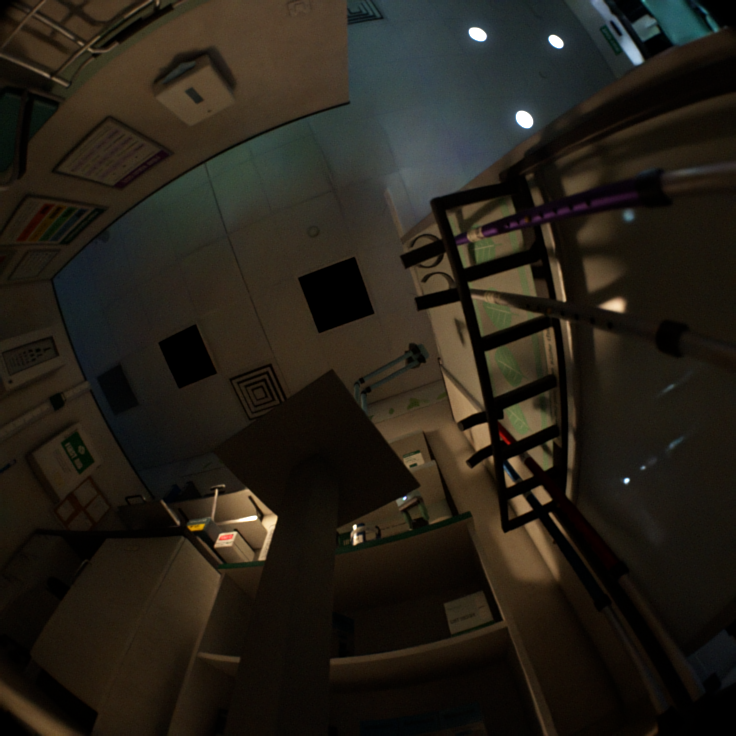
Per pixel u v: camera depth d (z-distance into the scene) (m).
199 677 0.459
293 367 2.817
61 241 1.338
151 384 2.823
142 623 0.486
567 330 0.454
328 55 0.977
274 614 0.341
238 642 0.702
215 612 0.703
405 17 1.773
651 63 0.080
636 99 0.109
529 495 0.551
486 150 2.272
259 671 0.244
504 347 0.768
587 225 0.312
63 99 0.391
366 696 0.569
